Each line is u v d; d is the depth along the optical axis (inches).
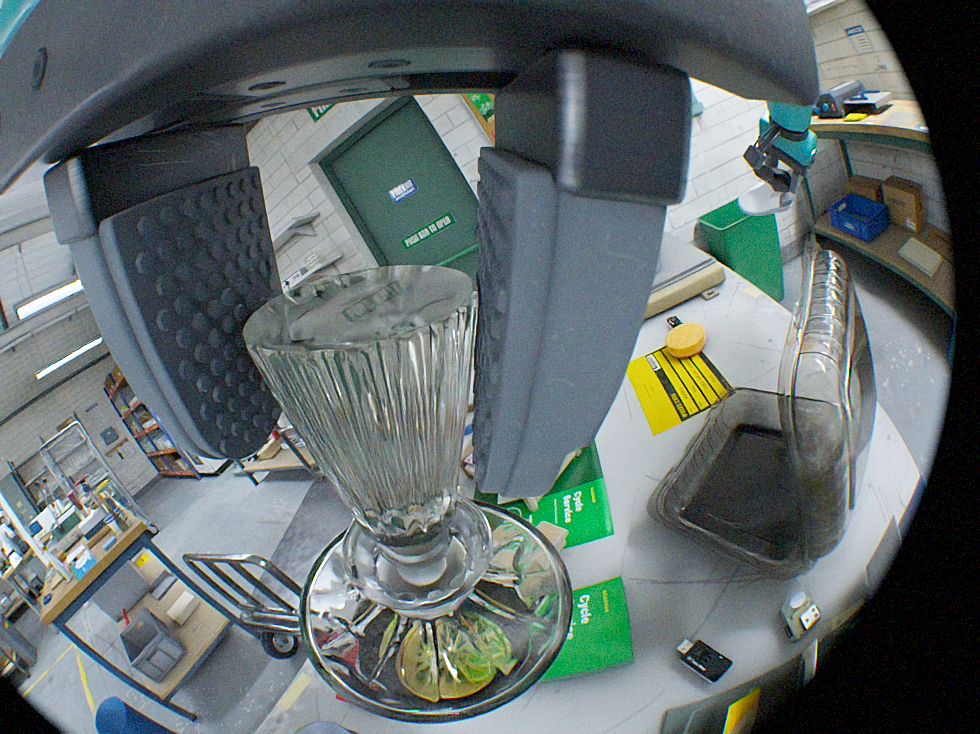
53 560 21.65
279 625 33.23
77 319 184.95
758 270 44.37
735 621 3.80
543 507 15.79
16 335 111.90
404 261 96.18
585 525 13.06
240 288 2.24
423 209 88.65
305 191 91.54
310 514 60.78
